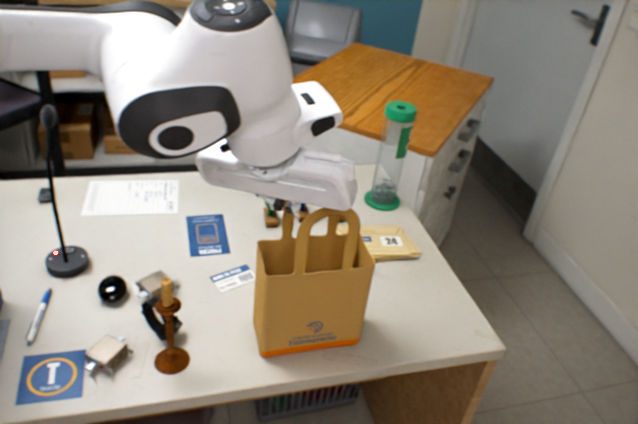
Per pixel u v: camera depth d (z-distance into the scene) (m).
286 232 0.930
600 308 2.206
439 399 1.284
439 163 1.743
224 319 1.033
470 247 2.537
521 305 2.248
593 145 2.203
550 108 2.492
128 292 1.067
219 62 0.480
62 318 0.997
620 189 2.085
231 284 1.111
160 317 1.022
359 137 1.704
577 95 2.325
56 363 0.915
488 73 2.941
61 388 0.877
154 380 0.909
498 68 2.852
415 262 1.231
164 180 1.401
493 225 2.706
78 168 2.634
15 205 1.255
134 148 0.513
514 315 2.195
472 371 1.131
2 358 0.911
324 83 1.964
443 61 3.307
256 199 1.373
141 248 1.177
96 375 0.905
